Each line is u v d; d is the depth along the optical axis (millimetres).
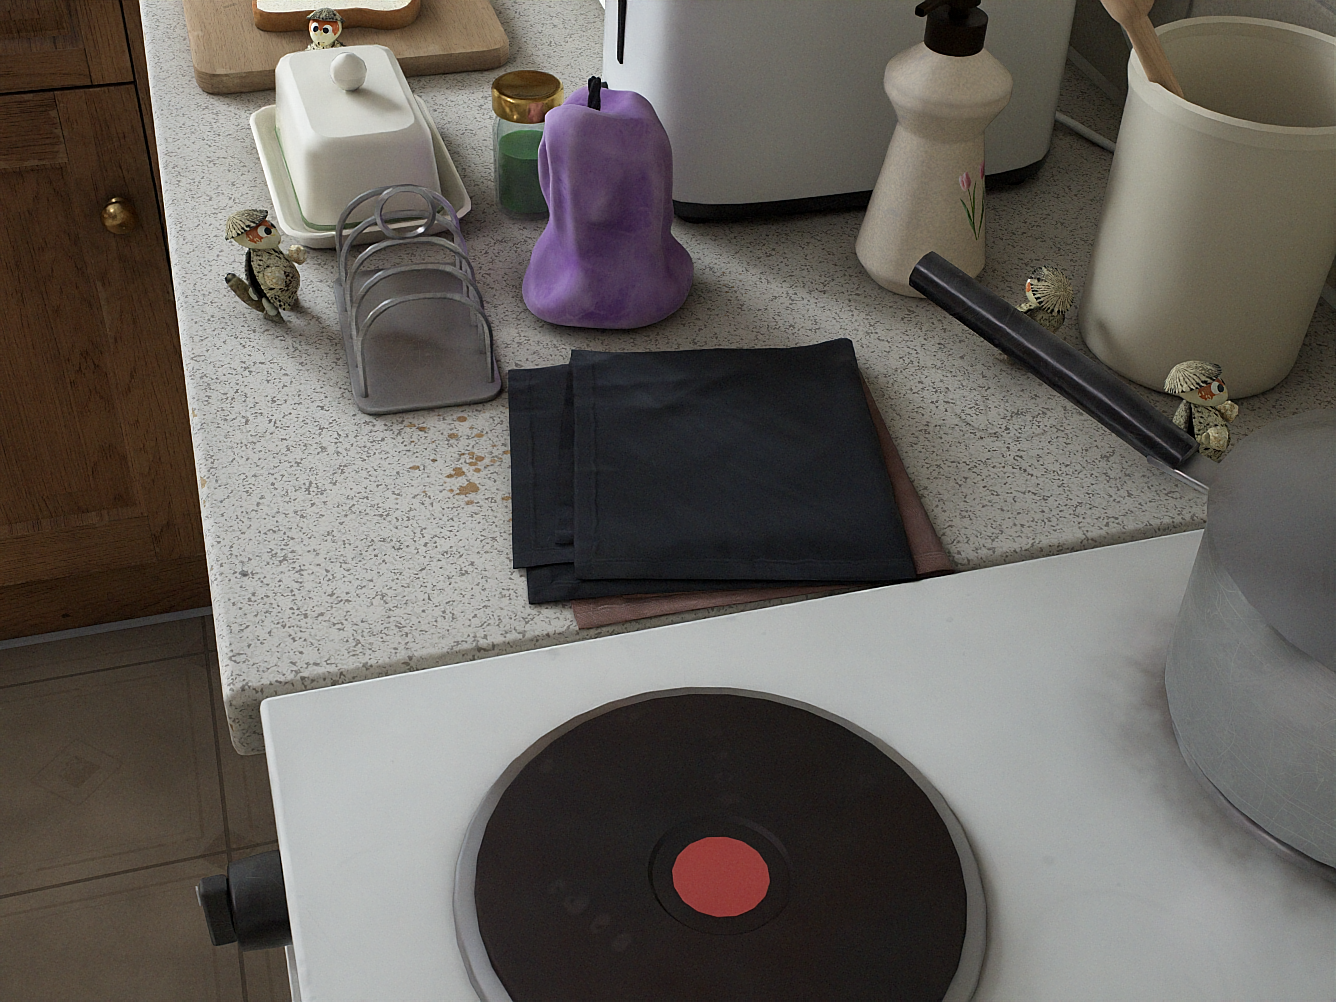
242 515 756
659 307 871
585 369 838
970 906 595
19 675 1899
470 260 930
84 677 1900
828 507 763
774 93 915
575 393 823
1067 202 1005
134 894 1675
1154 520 778
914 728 666
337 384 836
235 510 759
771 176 949
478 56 1102
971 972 574
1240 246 787
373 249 828
